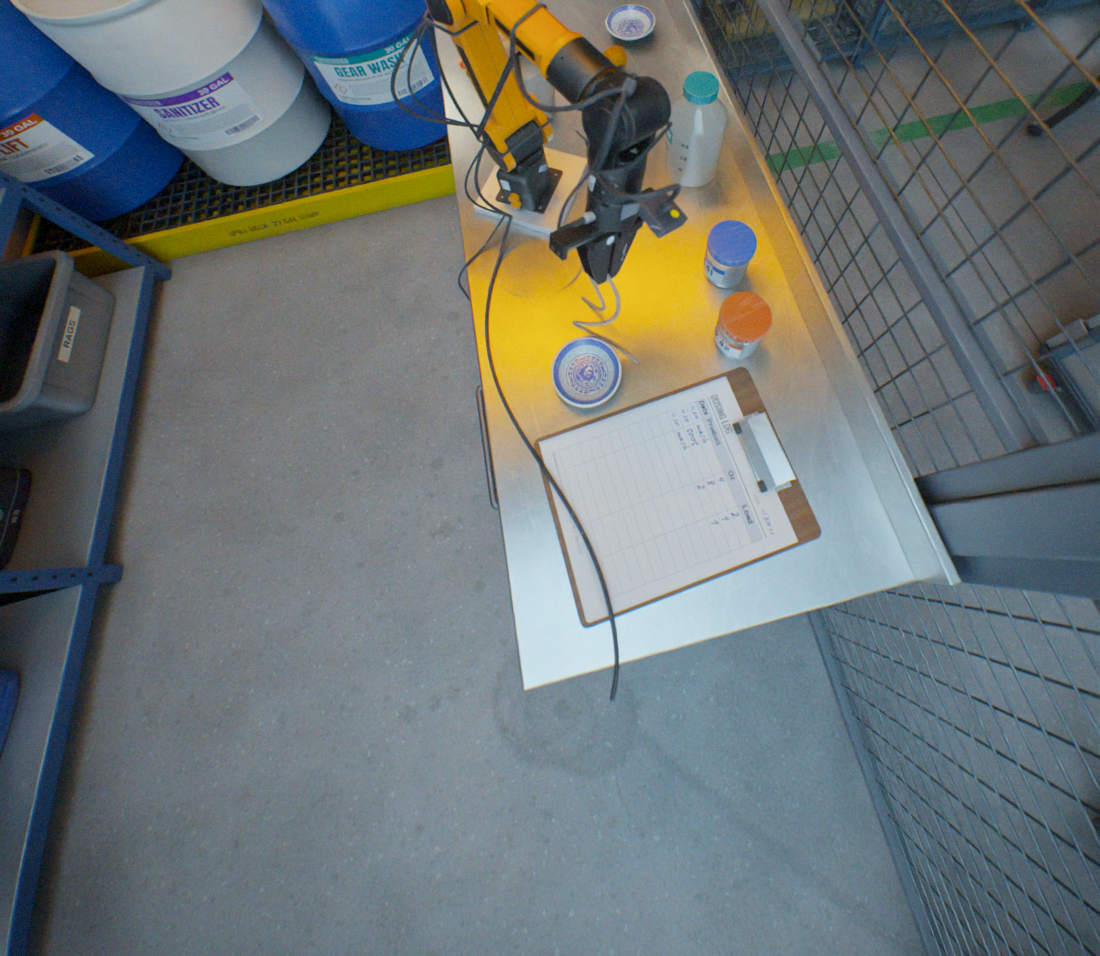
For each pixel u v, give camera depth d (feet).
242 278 6.556
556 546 2.445
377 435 5.592
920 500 2.176
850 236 6.284
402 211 6.852
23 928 3.906
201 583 5.068
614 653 2.234
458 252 6.528
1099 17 7.595
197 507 5.379
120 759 4.527
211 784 4.410
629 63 3.782
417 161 6.637
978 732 4.244
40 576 4.471
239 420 5.756
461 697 4.545
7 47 4.940
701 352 2.814
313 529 5.217
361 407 5.738
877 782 3.866
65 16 4.481
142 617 4.976
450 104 3.716
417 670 4.650
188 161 6.841
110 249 5.916
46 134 5.431
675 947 3.844
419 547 5.087
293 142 6.359
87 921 4.114
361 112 6.040
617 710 4.438
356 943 3.959
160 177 6.516
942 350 5.611
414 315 6.187
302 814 4.287
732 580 2.339
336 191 6.461
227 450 5.618
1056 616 4.541
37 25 4.692
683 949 3.838
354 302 6.311
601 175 1.879
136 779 4.461
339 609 4.896
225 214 6.430
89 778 4.488
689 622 2.280
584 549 2.418
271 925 4.032
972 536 1.930
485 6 1.981
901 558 2.335
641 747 4.324
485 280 3.085
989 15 7.200
